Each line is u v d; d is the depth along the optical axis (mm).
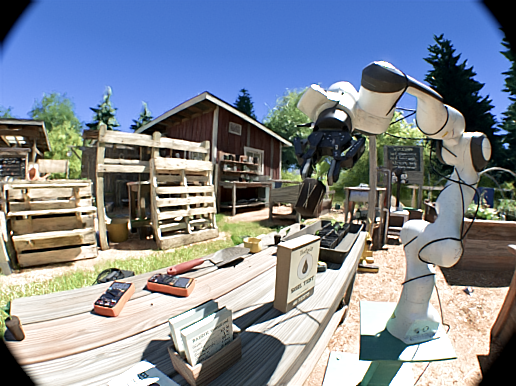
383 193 2383
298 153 318
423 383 382
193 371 173
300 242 419
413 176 3547
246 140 6245
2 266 679
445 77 7952
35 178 1231
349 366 641
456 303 844
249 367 234
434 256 359
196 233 2700
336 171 268
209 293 468
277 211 5926
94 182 4712
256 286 520
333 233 891
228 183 5036
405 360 309
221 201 5505
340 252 641
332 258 665
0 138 3324
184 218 2774
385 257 2042
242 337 310
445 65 7920
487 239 1109
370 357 364
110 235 2259
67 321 224
